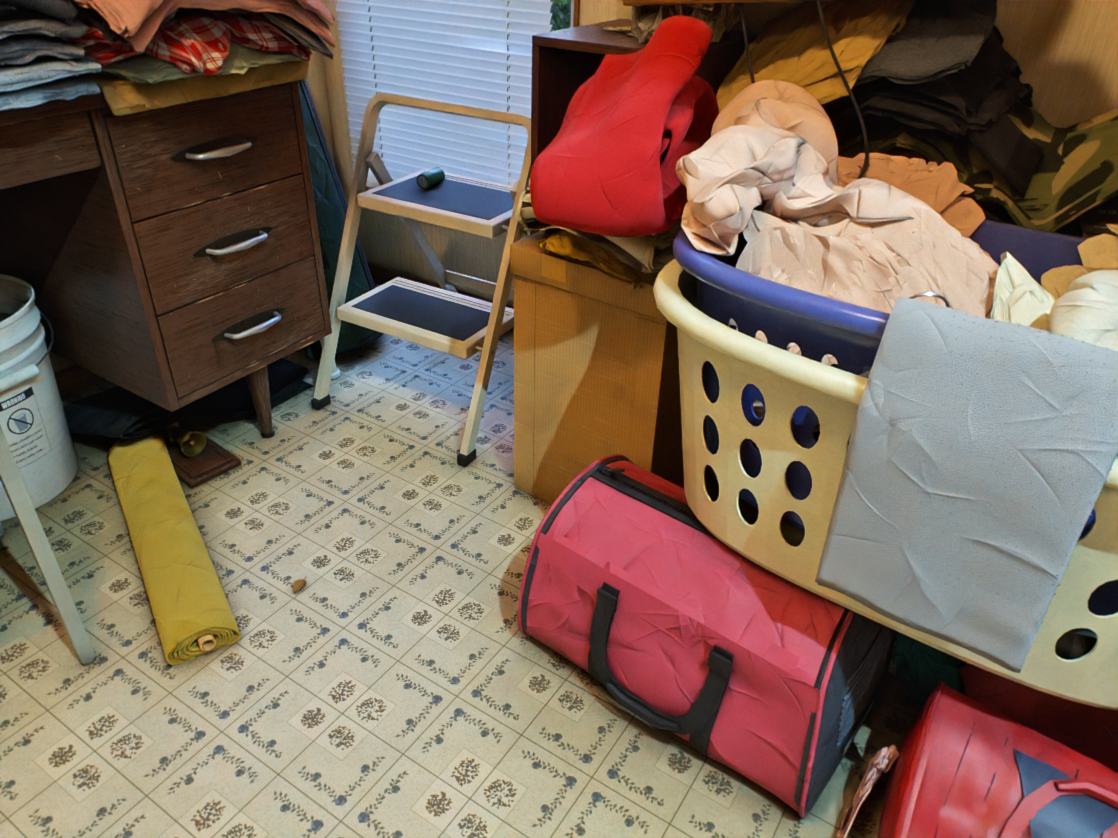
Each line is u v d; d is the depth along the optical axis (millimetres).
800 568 978
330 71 2158
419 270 2302
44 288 1500
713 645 1022
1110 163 1079
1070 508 694
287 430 1753
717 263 878
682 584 1048
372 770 1081
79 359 1551
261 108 1396
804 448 882
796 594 1002
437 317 1713
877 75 1116
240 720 1141
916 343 732
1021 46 1314
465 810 1037
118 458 1584
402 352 2062
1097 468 676
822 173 984
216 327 1459
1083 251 1038
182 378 1432
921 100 1114
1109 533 732
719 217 909
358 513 1526
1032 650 847
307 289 1611
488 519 1520
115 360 1468
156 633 1270
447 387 1921
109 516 1502
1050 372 685
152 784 1057
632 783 1074
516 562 1424
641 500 1139
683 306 913
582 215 1042
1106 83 1274
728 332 860
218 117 1334
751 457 976
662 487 1191
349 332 1972
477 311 1742
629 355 1295
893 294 878
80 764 1079
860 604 949
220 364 1491
